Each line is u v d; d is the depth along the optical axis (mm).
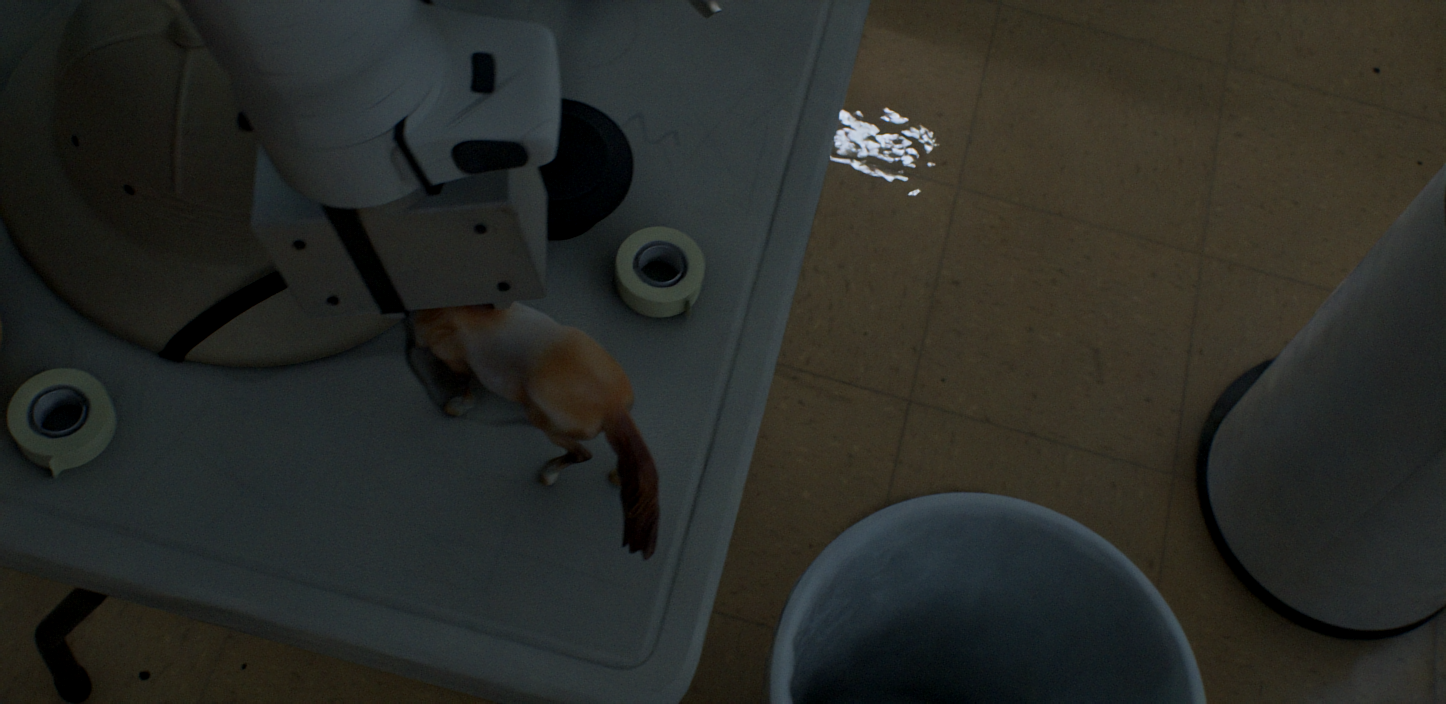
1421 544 1567
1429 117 2139
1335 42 2185
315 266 776
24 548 912
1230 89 2127
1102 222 2004
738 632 1704
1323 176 2074
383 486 950
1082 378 1894
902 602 1483
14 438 920
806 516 1775
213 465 945
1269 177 2064
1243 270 1991
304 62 621
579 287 1027
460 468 960
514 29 717
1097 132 2070
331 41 616
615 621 925
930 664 1606
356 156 678
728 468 978
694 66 1120
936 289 1932
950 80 2085
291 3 595
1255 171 2066
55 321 978
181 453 947
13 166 1002
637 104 1100
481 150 697
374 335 990
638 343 1012
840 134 2026
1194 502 1832
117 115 913
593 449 975
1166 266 1982
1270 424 1674
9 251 998
